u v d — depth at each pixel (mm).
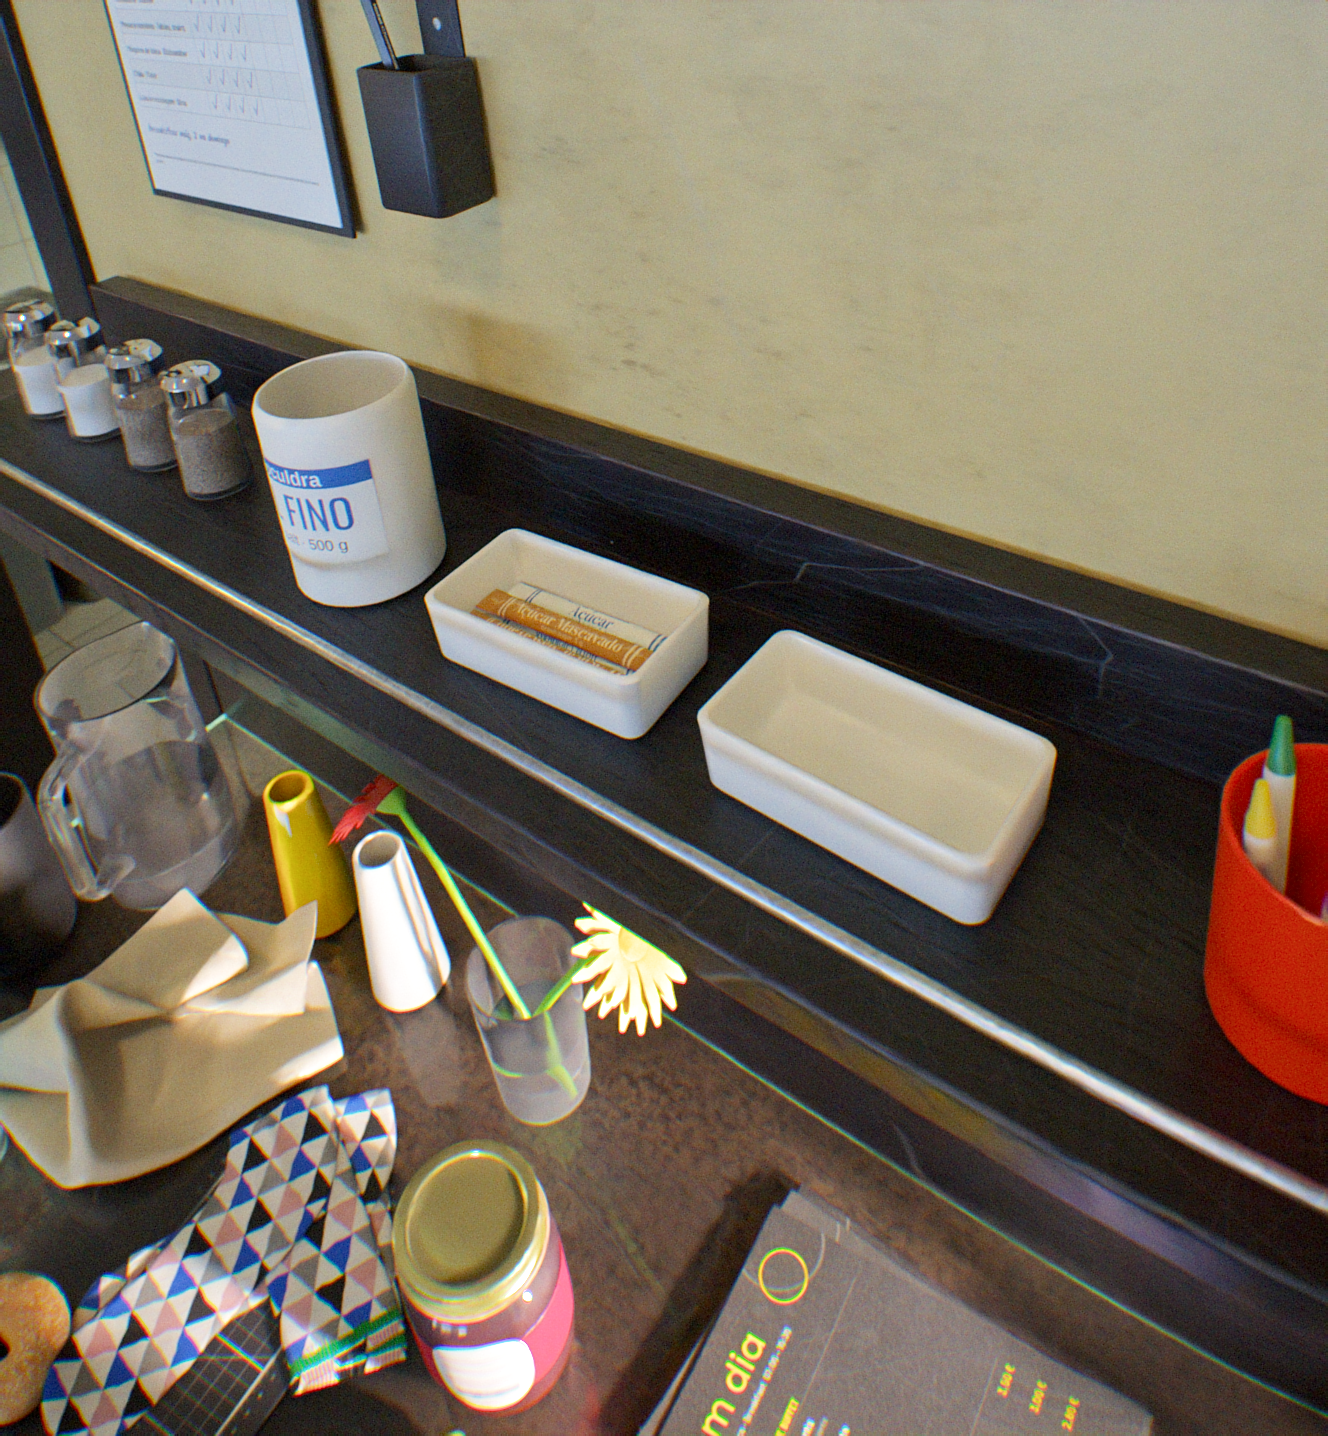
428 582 582
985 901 371
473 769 462
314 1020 758
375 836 748
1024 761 413
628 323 566
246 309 795
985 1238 617
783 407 524
